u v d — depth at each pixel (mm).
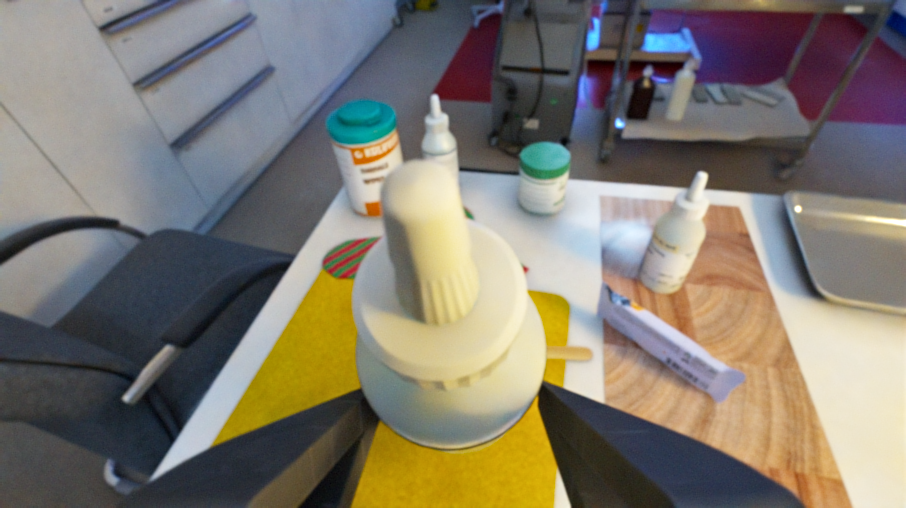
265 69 2101
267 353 516
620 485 82
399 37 3545
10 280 1176
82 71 1296
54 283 1284
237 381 492
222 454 80
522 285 83
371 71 3083
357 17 2960
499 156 2222
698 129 1888
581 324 521
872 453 403
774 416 431
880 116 2298
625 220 647
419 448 425
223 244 1106
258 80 2015
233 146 1942
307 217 1954
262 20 2039
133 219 1508
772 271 564
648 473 73
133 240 1517
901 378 452
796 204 637
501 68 2018
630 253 598
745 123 1909
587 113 2489
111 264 1448
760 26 3293
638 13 1638
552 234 635
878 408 432
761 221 631
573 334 512
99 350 645
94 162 1359
